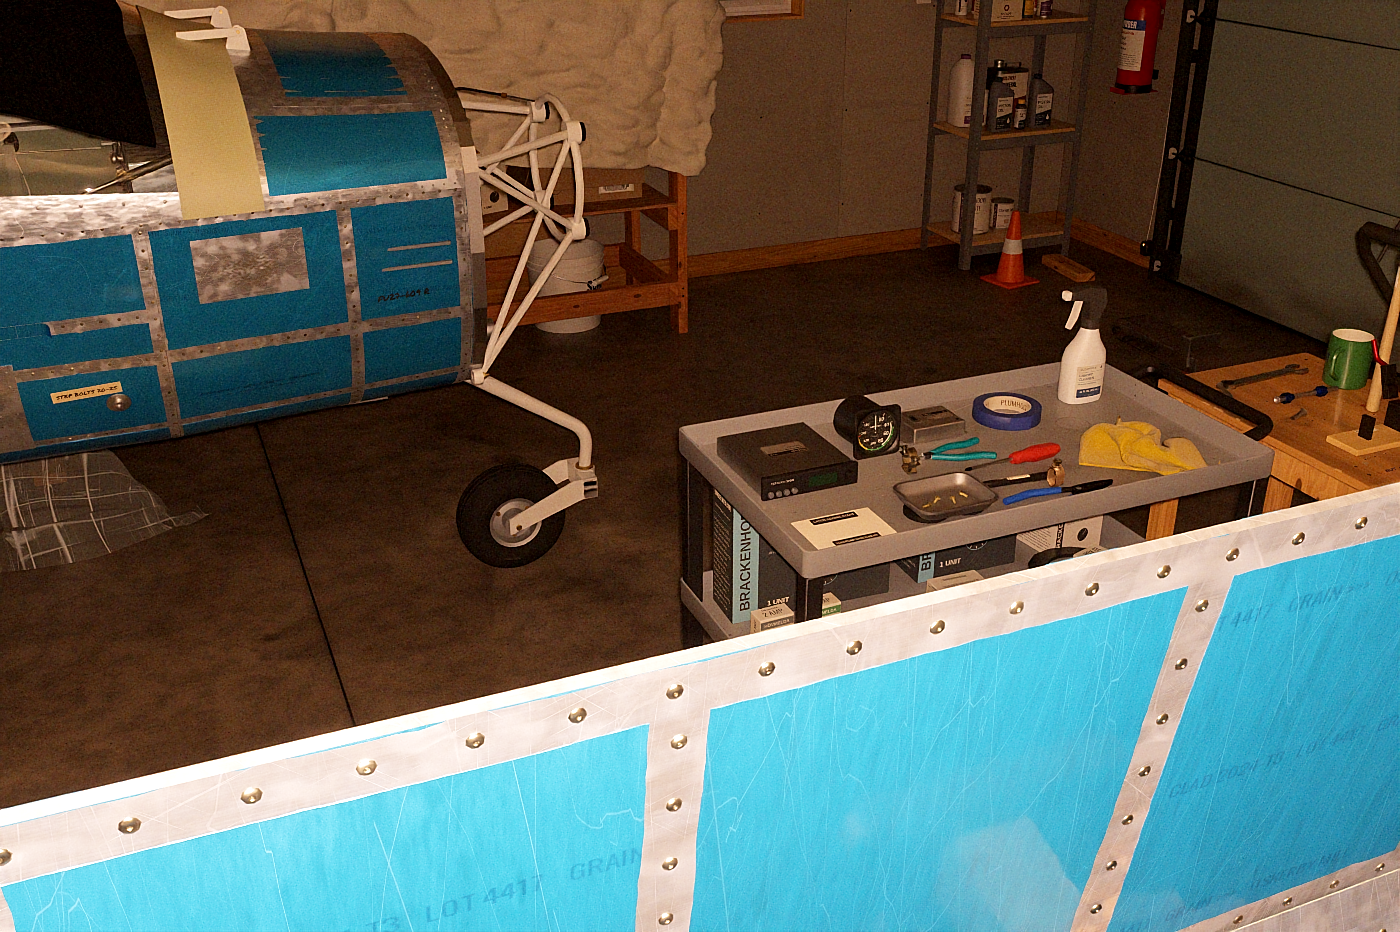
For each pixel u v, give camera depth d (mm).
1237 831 638
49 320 2423
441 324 2771
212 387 2627
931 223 6253
